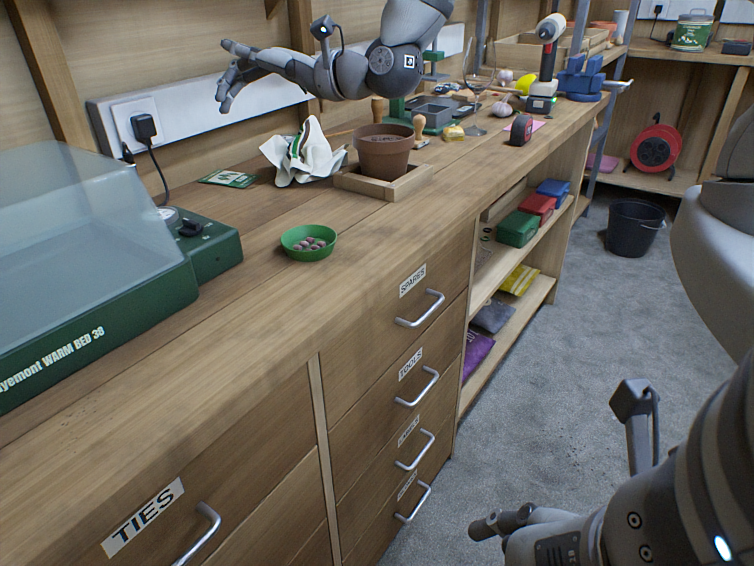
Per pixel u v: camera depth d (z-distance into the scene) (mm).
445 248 969
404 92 622
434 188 997
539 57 1841
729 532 131
